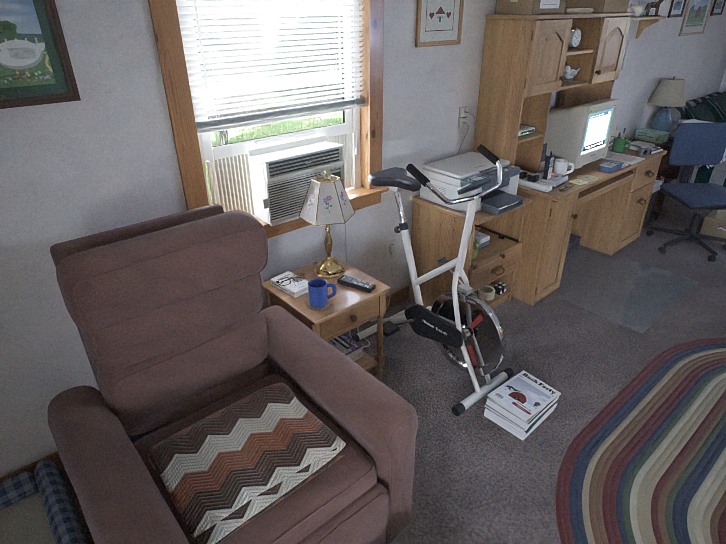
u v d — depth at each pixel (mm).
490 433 2208
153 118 1807
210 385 1766
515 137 2839
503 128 2880
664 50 4466
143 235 1470
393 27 2375
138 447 1562
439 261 2339
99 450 1354
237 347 1750
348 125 2488
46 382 1895
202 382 1722
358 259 2797
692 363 2626
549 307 3119
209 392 1785
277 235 2346
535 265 3017
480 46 2830
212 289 1588
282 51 2077
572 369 2591
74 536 1657
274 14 1990
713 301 3175
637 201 3631
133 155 1807
